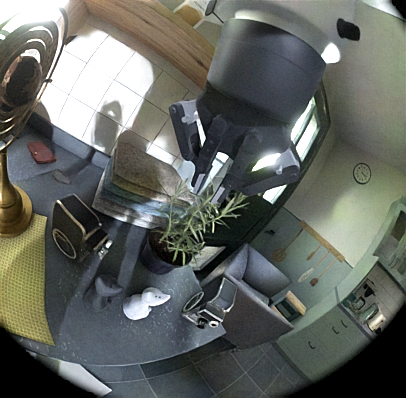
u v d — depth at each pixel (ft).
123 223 1.186
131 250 0.973
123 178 1.051
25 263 0.261
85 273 0.541
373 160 3.106
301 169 4.131
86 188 1.199
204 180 0.538
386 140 2.016
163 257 0.870
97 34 1.003
